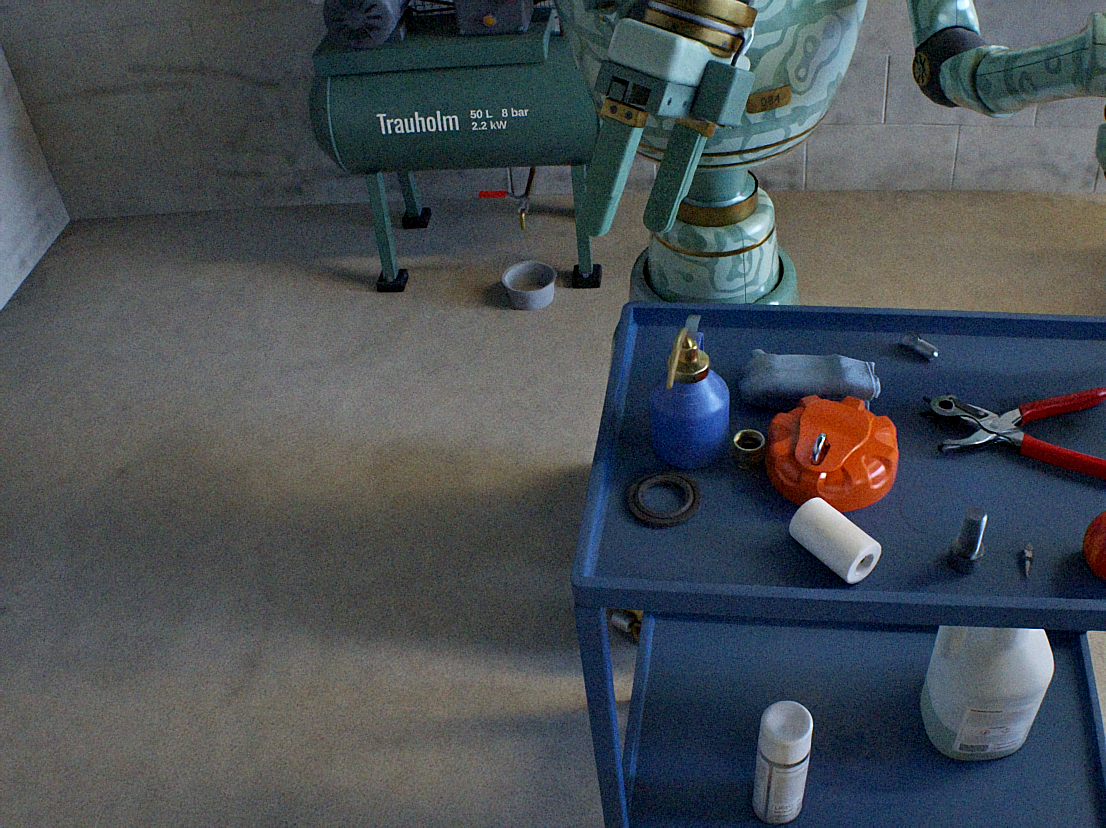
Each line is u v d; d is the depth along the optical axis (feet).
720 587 3.071
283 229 10.029
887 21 8.432
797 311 3.973
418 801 5.589
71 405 8.399
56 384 8.632
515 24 7.714
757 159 4.275
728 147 4.159
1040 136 8.932
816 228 9.155
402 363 8.338
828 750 4.711
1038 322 3.814
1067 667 4.860
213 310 9.160
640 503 3.403
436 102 7.949
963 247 8.764
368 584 6.737
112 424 8.164
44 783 5.829
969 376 3.722
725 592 3.056
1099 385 3.620
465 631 6.397
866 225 9.124
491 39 7.755
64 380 8.660
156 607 6.752
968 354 3.809
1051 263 8.497
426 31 8.010
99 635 6.619
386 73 8.001
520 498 7.157
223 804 5.662
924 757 4.622
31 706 6.242
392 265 8.939
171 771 5.840
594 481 3.432
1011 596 3.014
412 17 8.160
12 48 9.376
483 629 6.395
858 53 8.661
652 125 4.110
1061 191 9.268
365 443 7.706
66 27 9.193
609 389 3.750
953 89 3.689
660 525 3.349
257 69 9.353
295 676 6.263
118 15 9.084
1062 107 8.713
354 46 7.715
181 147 9.990
